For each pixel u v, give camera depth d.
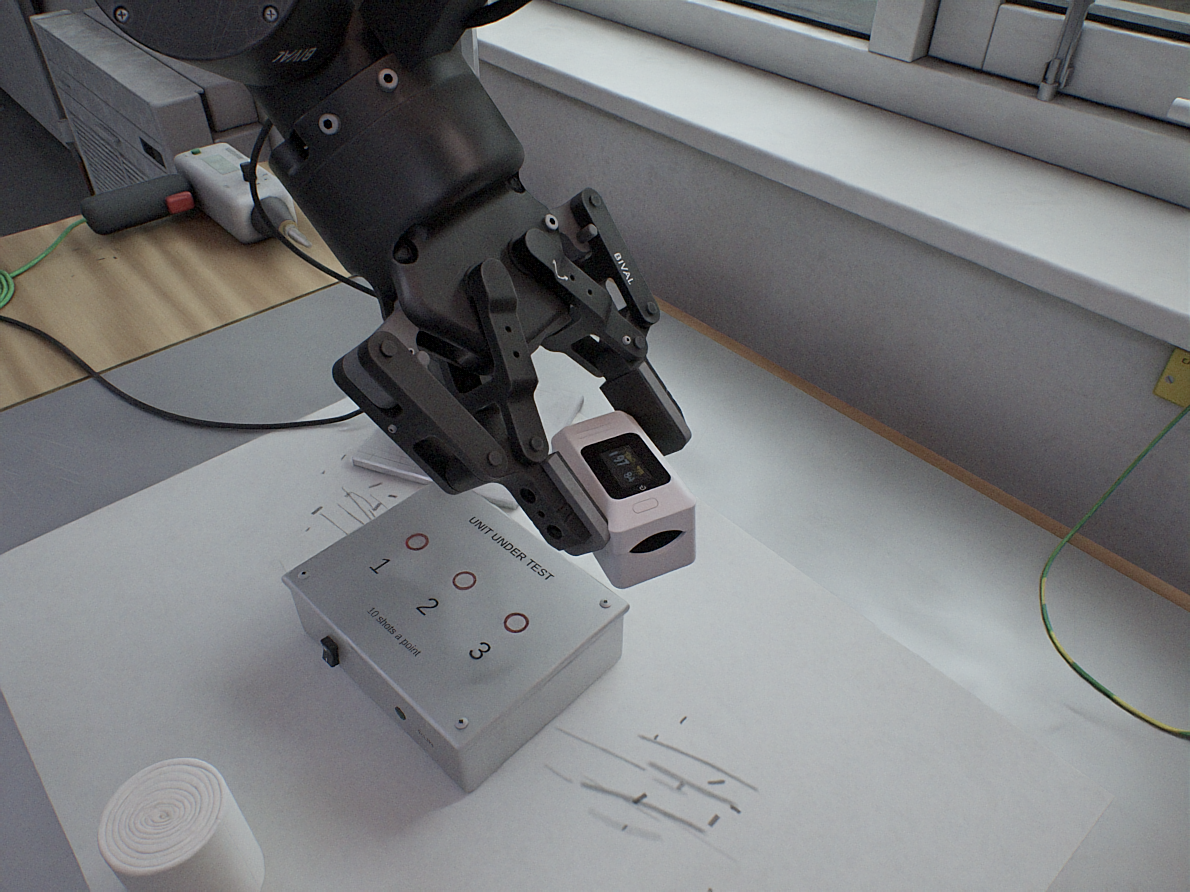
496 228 0.315
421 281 0.286
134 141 1.825
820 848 0.512
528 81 1.096
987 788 0.540
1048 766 0.551
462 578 0.590
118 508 0.722
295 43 0.239
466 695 0.522
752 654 0.614
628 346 0.343
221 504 0.725
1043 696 0.590
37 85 2.811
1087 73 0.772
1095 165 0.778
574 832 0.520
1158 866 0.506
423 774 0.547
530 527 0.706
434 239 0.294
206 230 1.084
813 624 0.634
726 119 0.889
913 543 0.694
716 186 0.935
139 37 0.222
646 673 0.602
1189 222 0.722
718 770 0.549
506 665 0.538
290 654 0.614
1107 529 0.765
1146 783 0.543
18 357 0.882
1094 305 0.660
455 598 0.577
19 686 0.595
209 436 0.792
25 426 0.802
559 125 1.088
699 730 0.570
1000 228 0.714
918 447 0.784
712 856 0.509
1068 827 0.522
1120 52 0.746
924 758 0.555
